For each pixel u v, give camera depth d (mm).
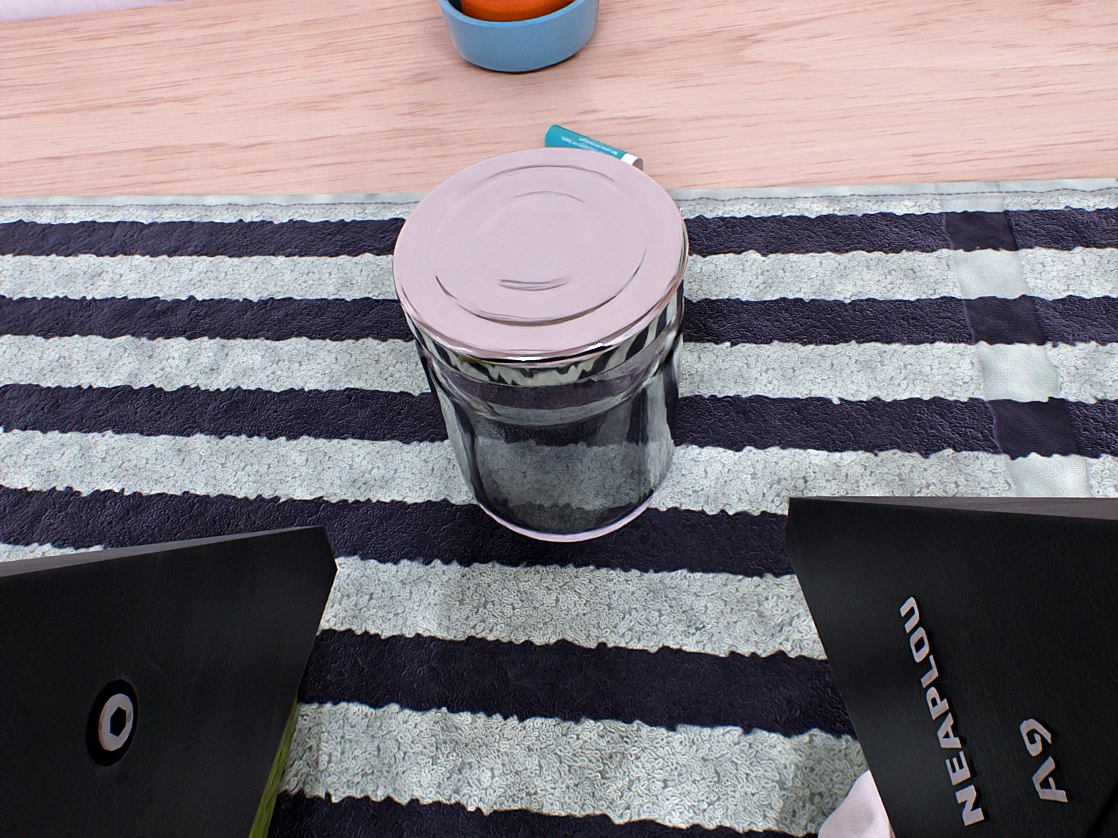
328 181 335
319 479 250
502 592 223
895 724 95
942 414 241
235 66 389
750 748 195
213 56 396
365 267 300
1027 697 65
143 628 83
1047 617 62
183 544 100
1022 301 261
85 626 74
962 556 75
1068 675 59
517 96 354
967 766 77
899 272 273
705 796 191
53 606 70
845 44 351
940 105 323
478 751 201
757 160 316
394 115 356
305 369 275
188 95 379
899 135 315
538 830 190
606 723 202
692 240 291
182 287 304
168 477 256
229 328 290
